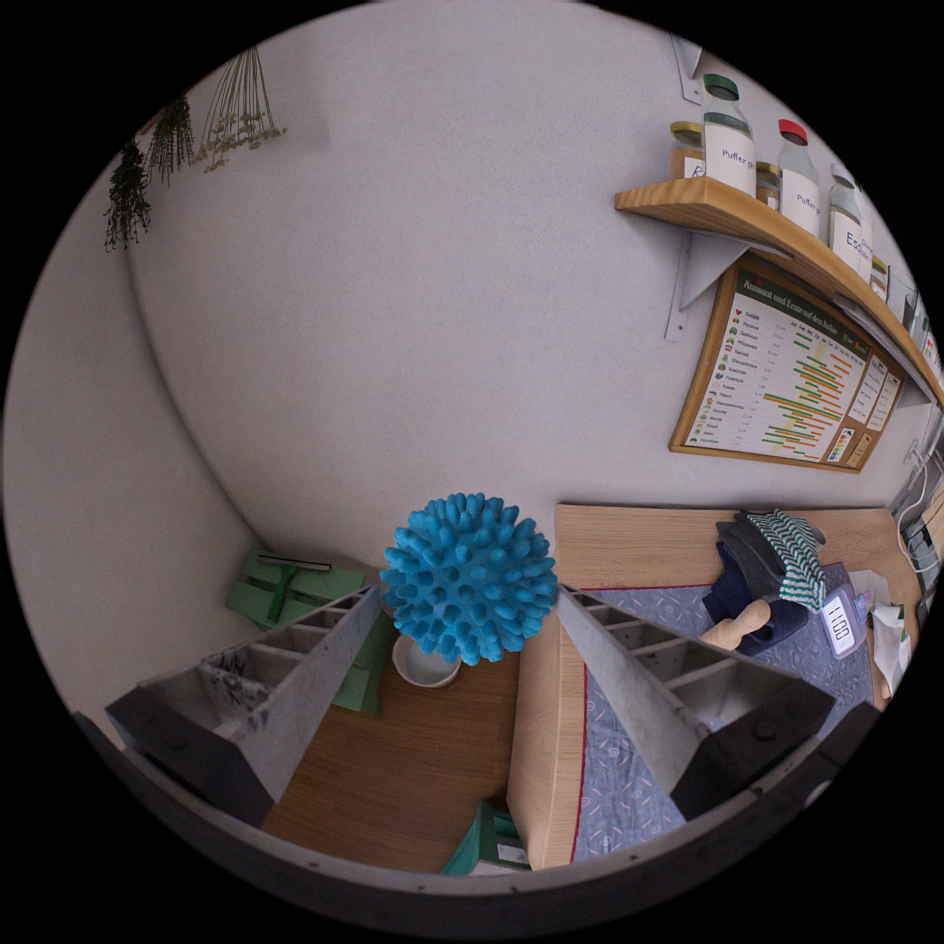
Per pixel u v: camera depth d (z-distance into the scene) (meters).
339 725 0.766
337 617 0.085
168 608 0.459
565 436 0.465
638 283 0.299
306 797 0.522
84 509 0.254
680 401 0.392
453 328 0.373
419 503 0.612
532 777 0.367
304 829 0.408
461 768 0.682
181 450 0.544
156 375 0.436
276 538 0.830
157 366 0.433
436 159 0.229
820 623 0.272
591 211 0.253
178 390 0.479
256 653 0.054
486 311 0.354
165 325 0.370
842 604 0.230
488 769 0.679
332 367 0.427
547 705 0.406
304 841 0.363
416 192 0.258
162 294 0.323
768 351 0.296
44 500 0.143
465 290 0.338
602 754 0.240
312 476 0.602
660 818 0.149
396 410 0.469
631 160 0.197
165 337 0.388
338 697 0.678
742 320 0.282
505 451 0.499
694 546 0.448
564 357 0.381
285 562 0.744
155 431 0.457
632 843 0.130
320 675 0.057
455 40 0.099
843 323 0.206
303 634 0.069
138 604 0.367
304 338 0.396
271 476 0.624
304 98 0.144
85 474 0.260
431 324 0.372
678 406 0.398
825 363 0.267
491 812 0.472
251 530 0.822
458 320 0.366
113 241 0.148
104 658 0.212
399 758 0.700
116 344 0.300
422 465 0.541
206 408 0.507
